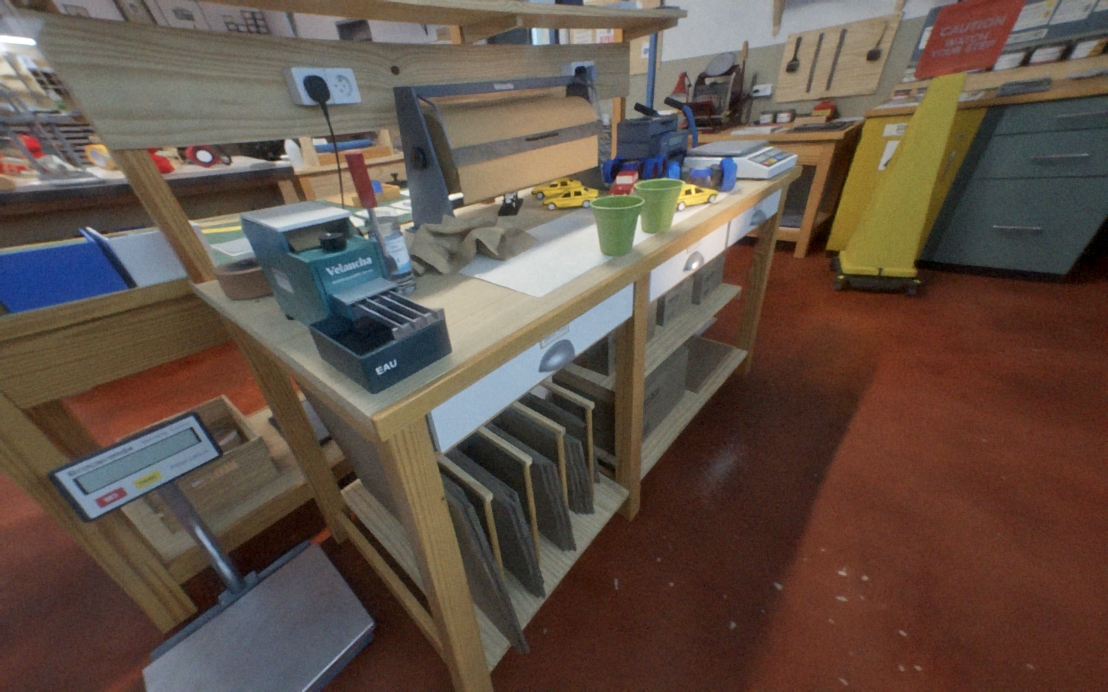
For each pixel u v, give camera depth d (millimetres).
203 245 1048
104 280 958
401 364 578
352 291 646
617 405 1206
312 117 1039
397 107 1083
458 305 804
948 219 2654
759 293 1799
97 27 805
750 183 1445
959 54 2179
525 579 1073
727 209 1212
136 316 1021
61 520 1047
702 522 1386
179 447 1033
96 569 1465
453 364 629
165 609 1249
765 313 2509
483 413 716
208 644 1151
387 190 1642
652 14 1489
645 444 1494
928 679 1062
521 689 1063
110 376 1023
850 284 2684
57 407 1357
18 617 1376
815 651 1099
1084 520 1379
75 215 2333
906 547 1305
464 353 653
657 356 1424
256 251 745
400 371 580
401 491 649
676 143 1698
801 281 2834
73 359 979
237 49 924
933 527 1356
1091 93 2212
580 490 1212
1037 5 2606
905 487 1472
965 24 2136
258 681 1069
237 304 877
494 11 1056
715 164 1414
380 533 1280
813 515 1393
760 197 1363
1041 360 1998
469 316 761
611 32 4019
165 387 2313
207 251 1056
